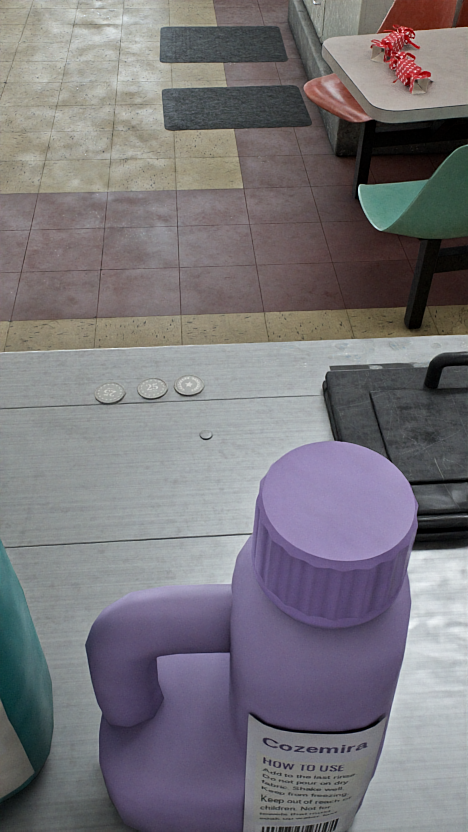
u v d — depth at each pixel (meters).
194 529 0.501
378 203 2.417
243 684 0.272
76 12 5.004
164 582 0.472
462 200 2.116
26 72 4.289
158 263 2.969
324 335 2.665
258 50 4.563
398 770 0.395
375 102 2.283
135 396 0.591
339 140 3.566
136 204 3.287
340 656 0.251
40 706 0.365
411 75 2.332
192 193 3.361
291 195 3.360
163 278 2.898
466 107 2.285
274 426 0.570
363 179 3.278
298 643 0.253
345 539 0.229
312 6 4.309
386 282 2.898
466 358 0.557
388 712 0.286
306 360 0.624
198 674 0.351
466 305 2.799
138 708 0.334
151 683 0.327
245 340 2.640
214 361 0.622
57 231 3.123
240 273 2.928
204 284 2.874
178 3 5.165
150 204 3.289
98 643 0.298
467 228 2.221
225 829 0.339
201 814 0.327
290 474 0.247
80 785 0.388
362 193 2.444
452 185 2.072
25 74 4.269
